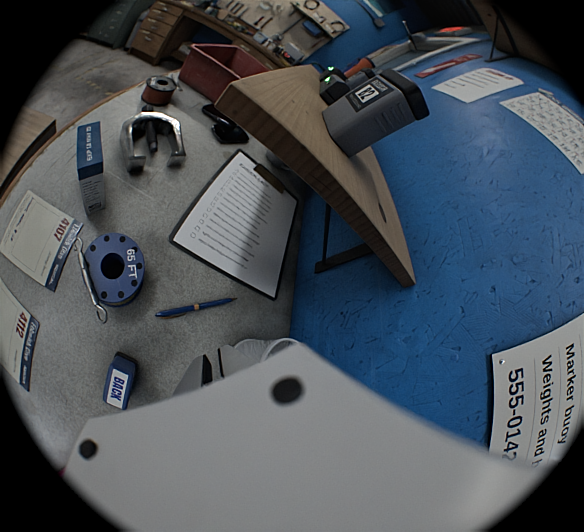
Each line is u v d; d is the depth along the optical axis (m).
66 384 0.065
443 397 0.143
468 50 0.253
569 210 0.067
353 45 1.262
